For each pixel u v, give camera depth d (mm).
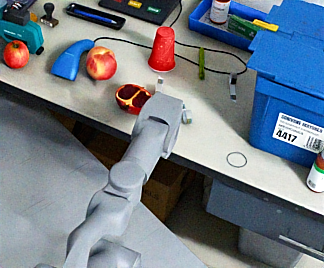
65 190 1495
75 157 1578
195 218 2204
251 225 1523
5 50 1596
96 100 1573
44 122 1658
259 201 1457
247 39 1822
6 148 1574
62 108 1549
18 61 1595
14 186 1486
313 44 1414
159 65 1675
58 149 1592
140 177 1116
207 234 2157
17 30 1638
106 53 1604
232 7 1921
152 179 2054
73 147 1602
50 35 1755
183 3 1952
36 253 1355
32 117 1667
